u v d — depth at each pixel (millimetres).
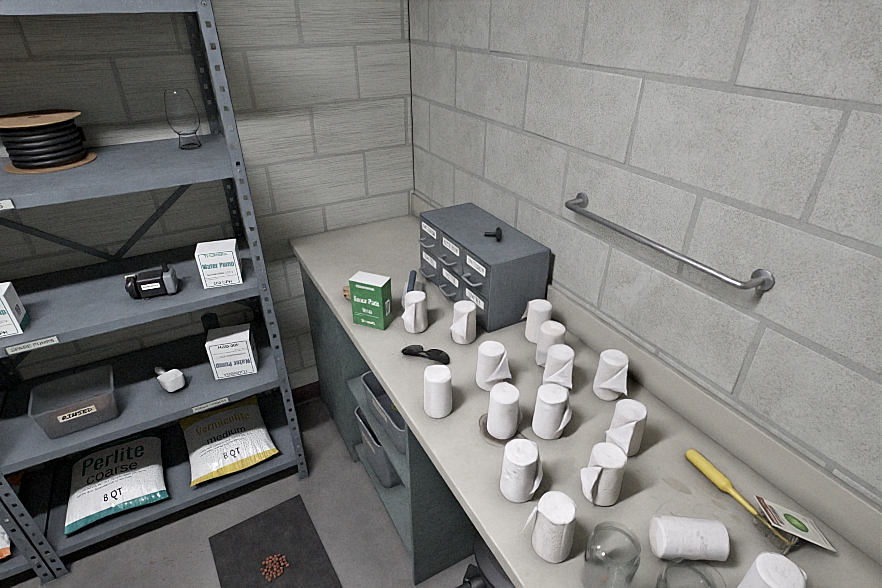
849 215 810
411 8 1895
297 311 2282
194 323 2076
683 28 977
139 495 1843
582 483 1023
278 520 1955
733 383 1074
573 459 1089
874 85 741
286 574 1772
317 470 2167
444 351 1423
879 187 766
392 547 1861
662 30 1017
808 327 910
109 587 1742
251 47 1724
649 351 1255
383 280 1465
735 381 1069
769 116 880
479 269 1441
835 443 919
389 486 1957
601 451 963
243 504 2024
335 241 2069
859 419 873
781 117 863
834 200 823
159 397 1760
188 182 1393
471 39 1607
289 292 2221
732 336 1048
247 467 2023
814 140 828
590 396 1260
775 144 883
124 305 1537
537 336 1437
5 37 1423
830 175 820
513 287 1460
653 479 1043
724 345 1070
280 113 1864
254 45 1725
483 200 1784
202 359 1943
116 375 1865
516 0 1375
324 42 1826
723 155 970
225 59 1703
